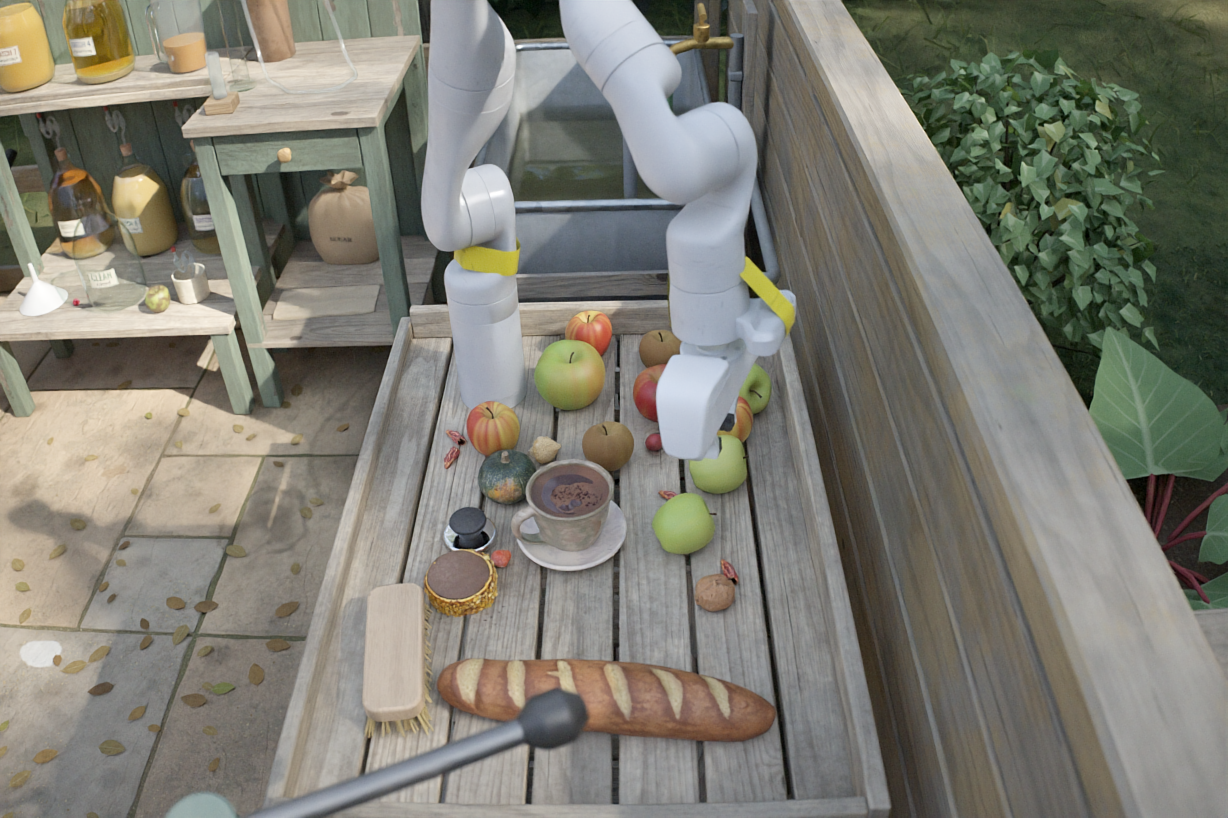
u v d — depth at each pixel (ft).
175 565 7.474
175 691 6.555
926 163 3.718
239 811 5.823
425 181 3.833
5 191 8.551
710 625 3.510
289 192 9.731
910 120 4.049
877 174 3.643
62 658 6.735
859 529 4.133
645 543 3.832
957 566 2.824
